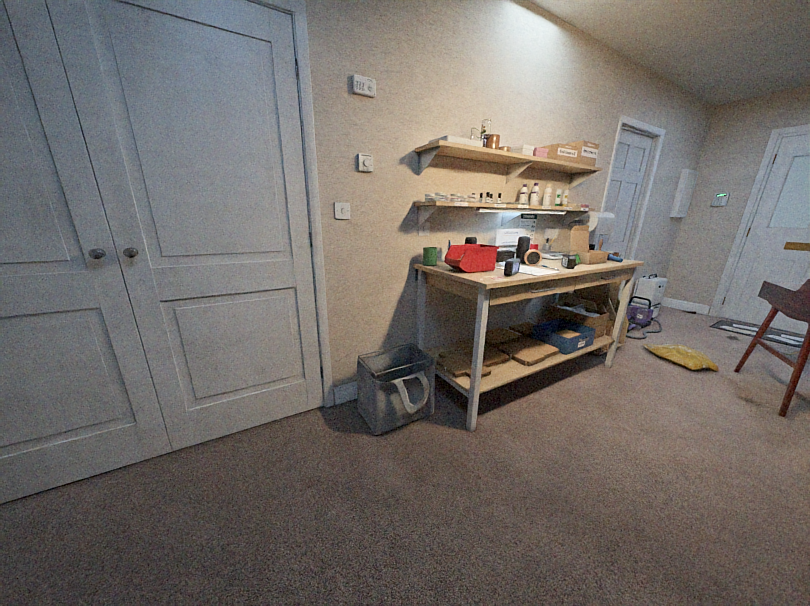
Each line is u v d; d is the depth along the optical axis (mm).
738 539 1133
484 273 1619
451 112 1774
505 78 1904
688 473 1424
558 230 2607
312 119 1401
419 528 1155
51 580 975
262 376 1631
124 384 1330
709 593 968
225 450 1518
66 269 1140
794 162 3066
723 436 1670
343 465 1438
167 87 1142
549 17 1950
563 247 2712
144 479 1347
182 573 1000
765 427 1748
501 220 2219
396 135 1642
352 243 1680
